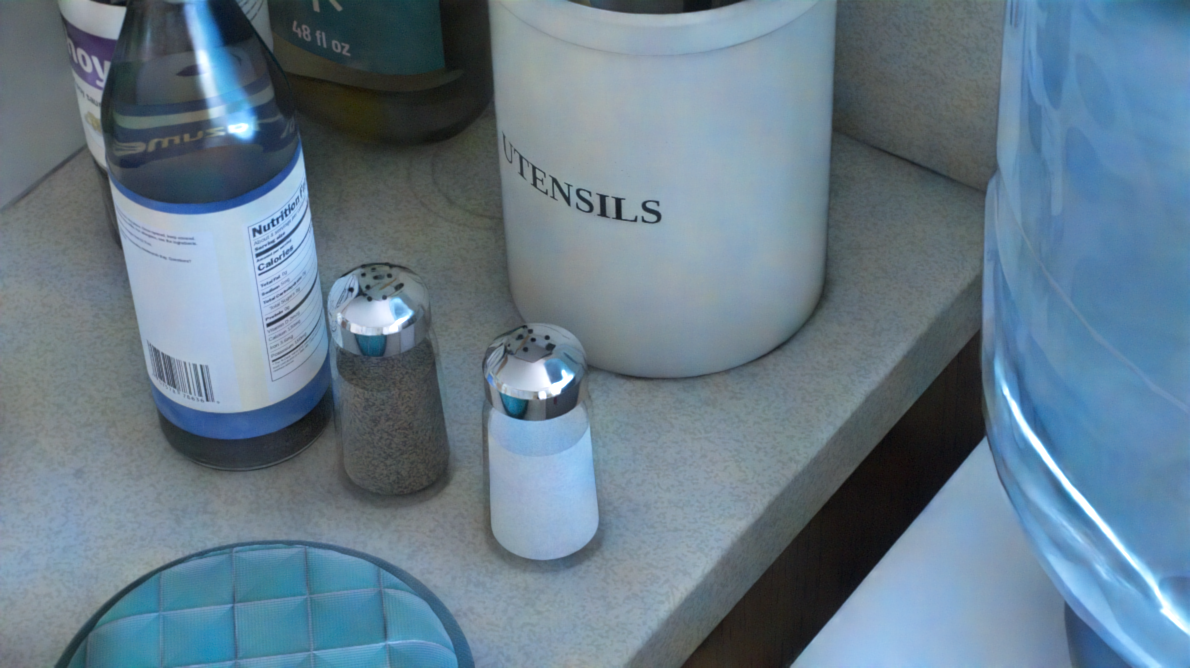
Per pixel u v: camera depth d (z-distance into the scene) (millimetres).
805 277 957
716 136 882
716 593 907
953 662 801
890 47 1009
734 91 872
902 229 1013
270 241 866
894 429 1024
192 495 924
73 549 907
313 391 920
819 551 1008
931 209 1021
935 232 1011
